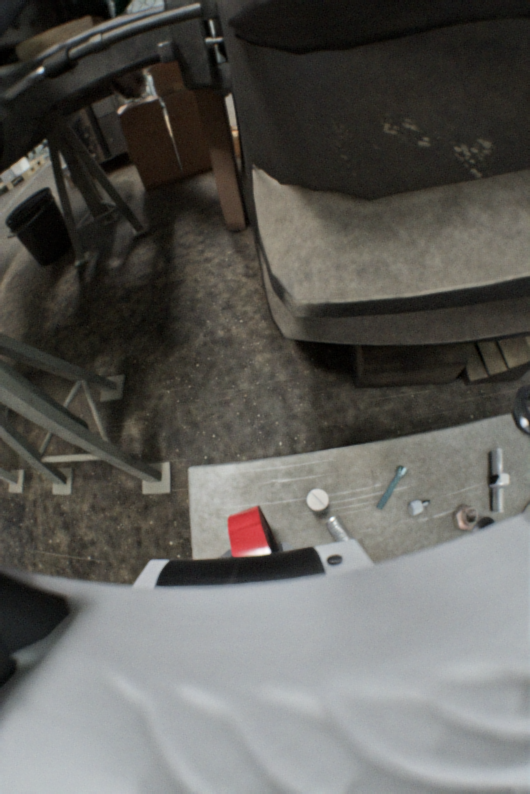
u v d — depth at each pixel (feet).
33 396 1.400
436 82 0.259
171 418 2.691
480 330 1.041
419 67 0.242
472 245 0.522
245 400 2.687
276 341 2.914
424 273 0.620
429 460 0.732
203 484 0.778
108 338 3.207
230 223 3.656
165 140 3.993
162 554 2.182
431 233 0.569
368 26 0.176
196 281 3.408
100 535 2.278
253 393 2.707
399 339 1.334
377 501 0.708
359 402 2.561
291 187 0.737
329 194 0.653
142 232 4.046
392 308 0.742
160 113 3.470
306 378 2.713
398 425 2.431
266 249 0.850
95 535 2.280
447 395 2.484
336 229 0.685
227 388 2.756
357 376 2.497
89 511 2.380
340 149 0.508
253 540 0.490
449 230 0.539
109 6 1.096
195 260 3.587
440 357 2.223
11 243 5.269
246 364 2.841
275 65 0.376
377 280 0.688
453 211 0.513
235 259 3.502
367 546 0.663
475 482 0.683
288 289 0.802
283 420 2.571
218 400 2.716
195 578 0.223
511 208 0.423
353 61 0.285
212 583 0.217
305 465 0.771
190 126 3.878
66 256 4.233
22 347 1.553
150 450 2.580
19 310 3.825
